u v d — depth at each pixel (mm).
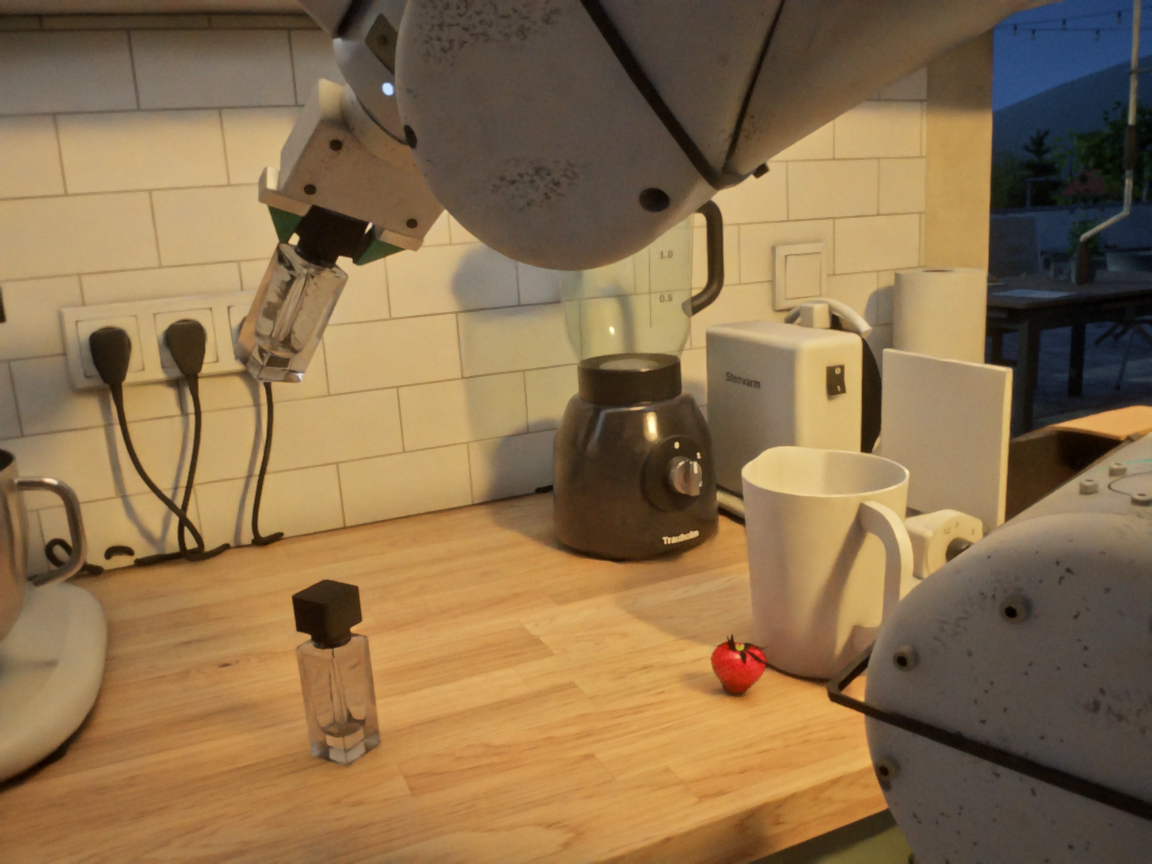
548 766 570
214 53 893
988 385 772
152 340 912
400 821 524
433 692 668
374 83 407
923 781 252
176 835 520
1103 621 209
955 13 220
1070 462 821
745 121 247
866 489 703
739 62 226
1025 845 233
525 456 1109
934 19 221
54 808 549
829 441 897
